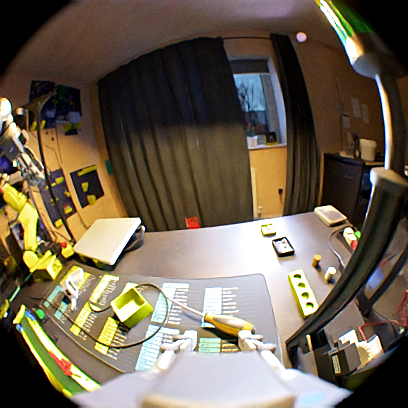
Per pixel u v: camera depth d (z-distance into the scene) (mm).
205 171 1454
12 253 311
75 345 122
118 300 261
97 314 235
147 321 237
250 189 1483
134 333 204
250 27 759
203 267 391
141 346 175
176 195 1578
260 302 250
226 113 1205
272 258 364
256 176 1531
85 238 532
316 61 835
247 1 344
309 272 279
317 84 985
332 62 760
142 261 447
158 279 362
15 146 107
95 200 1461
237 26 764
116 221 602
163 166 1421
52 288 277
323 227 410
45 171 382
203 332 210
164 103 1169
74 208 1126
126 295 280
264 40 852
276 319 204
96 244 480
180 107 1167
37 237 535
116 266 429
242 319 223
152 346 179
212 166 1407
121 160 1452
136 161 1423
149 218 1756
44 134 690
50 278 321
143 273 393
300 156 1242
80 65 686
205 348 176
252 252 407
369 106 851
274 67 1014
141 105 1193
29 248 278
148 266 422
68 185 1071
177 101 1149
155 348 175
